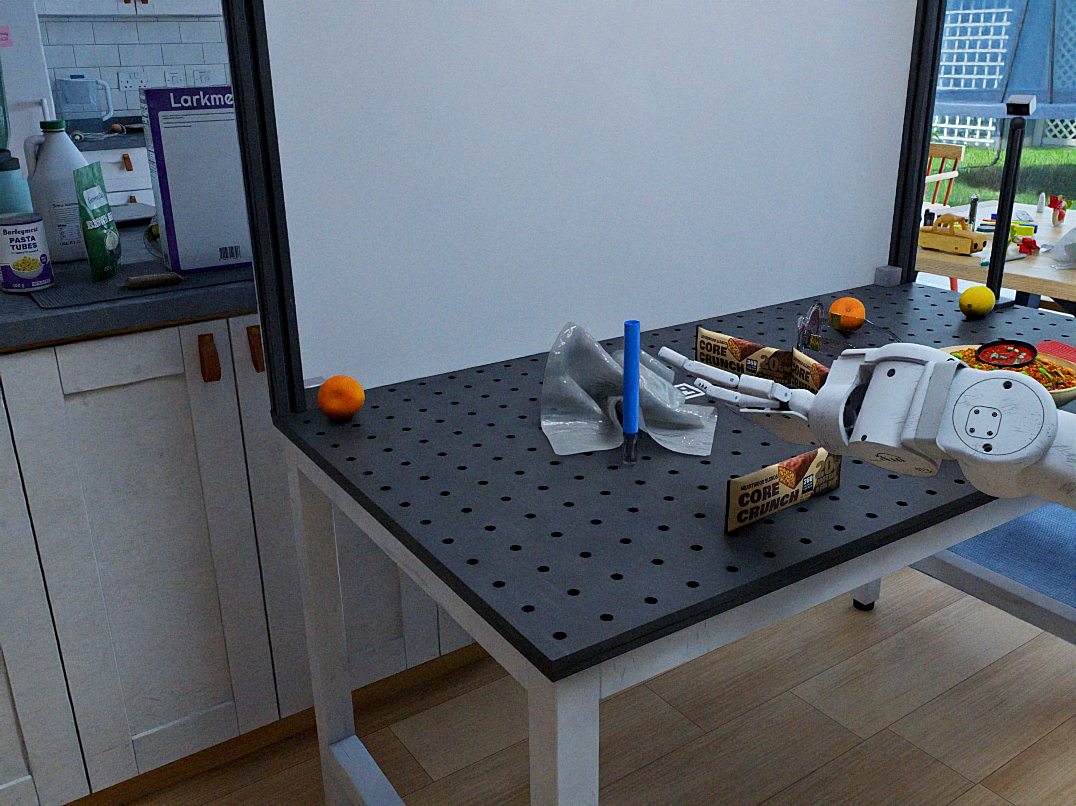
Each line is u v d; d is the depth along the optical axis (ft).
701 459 3.954
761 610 3.189
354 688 6.183
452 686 6.727
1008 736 6.150
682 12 5.212
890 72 6.211
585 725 2.885
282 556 5.622
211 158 5.115
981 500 3.678
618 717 6.388
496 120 4.797
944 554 6.853
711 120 5.532
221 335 5.055
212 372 4.965
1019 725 6.246
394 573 6.145
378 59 4.390
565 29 4.860
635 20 5.066
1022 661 6.883
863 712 6.393
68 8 13.790
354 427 4.354
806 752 6.044
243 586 5.534
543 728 2.892
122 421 4.919
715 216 5.756
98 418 4.848
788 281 6.254
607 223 5.343
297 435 4.296
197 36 15.835
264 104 4.050
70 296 4.799
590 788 2.980
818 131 6.015
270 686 5.823
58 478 4.791
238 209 5.263
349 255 4.583
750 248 5.987
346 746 5.079
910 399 2.675
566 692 2.801
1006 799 5.643
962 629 7.267
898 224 6.606
